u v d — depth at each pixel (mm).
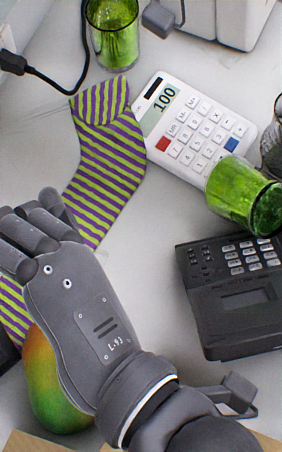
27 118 1160
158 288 1039
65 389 629
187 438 597
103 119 1132
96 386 623
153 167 1111
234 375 695
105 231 1074
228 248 1014
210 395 678
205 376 987
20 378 1003
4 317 1029
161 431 610
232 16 1127
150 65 1182
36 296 630
